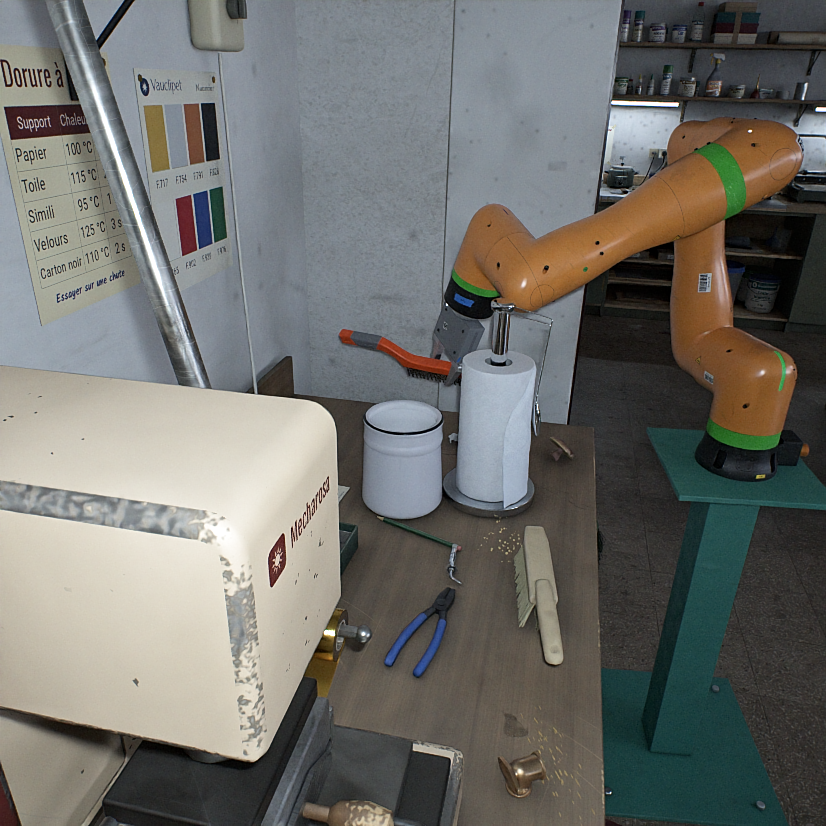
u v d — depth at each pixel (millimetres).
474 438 1127
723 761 1721
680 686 1640
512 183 1496
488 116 1451
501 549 1077
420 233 1581
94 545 336
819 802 1642
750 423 1328
